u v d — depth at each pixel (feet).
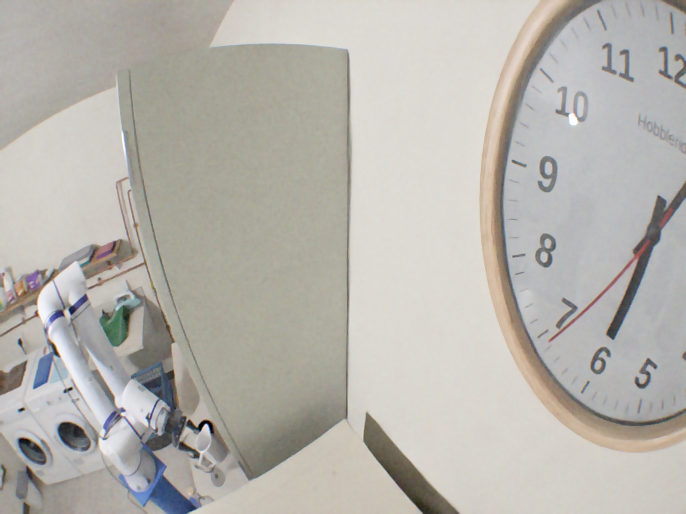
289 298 1.292
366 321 1.469
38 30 0.577
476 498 0.952
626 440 0.260
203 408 3.652
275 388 1.434
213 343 1.080
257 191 1.008
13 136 1.816
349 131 1.190
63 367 3.274
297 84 0.955
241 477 2.848
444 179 0.828
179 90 0.683
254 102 0.875
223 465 2.942
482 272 0.780
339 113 1.127
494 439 0.828
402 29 0.776
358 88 1.058
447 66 0.688
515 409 0.730
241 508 1.075
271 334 1.289
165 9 1.804
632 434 0.252
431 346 1.065
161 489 2.690
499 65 0.547
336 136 1.160
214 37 3.381
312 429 1.844
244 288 1.107
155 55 3.199
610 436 0.309
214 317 1.048
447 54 0.673
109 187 4.569
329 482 1.256
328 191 1.236
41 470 2.200
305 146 1.079
